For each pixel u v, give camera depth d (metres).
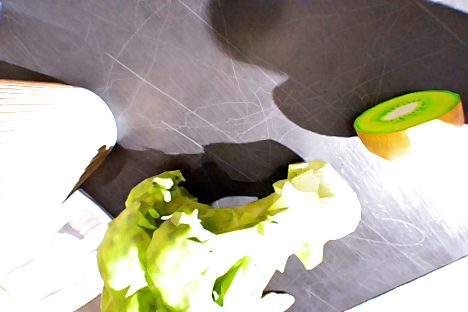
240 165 0.209
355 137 0.190
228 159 0.209
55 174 0.131
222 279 0.148
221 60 0.180
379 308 0.249
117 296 0.115
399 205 0.207
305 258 0.160
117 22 0.179
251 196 0.219
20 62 0.197
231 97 0.189
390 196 0.205
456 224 0.208
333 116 0.186
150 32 0.179
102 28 0.181
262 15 0.167
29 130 0.118
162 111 0.200
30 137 0.118
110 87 0.197
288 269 0.245
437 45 0.162
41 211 0.124
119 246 0.120
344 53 0.170
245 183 0.215
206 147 0.207
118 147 0.216
